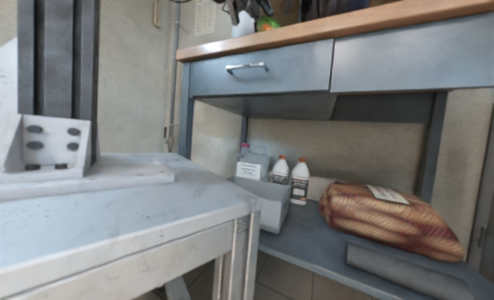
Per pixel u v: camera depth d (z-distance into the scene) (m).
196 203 0.161
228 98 0.525
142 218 0.126
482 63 0.274
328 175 0.863
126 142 1.158
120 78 1.084
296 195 0.782
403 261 0.369
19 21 0.174
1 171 0.146
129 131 1.168
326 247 0.475
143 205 0.147
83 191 0.166
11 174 0.149
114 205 0.143
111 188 0.180
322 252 0.451
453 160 0.662
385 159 0.757
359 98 0.759
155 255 0.119
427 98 0.659
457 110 0.654
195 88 0.543
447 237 0.445
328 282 0.593
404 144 0.727
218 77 0.501
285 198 0.562
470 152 0.641
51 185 0.152
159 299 0.482
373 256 0.383
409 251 0.479
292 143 0.941
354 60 0.353
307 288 0.561
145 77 1.231
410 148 0.718
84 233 0.103
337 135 0.841
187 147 0.584
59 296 0.088
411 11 0.293
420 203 0.505
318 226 0.591
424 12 0.286
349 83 0.358
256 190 0.745
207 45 0.495
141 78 1.206
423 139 0.699
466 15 0.282
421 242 0.466
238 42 0.448
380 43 0.333
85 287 0.095
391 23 0.315
